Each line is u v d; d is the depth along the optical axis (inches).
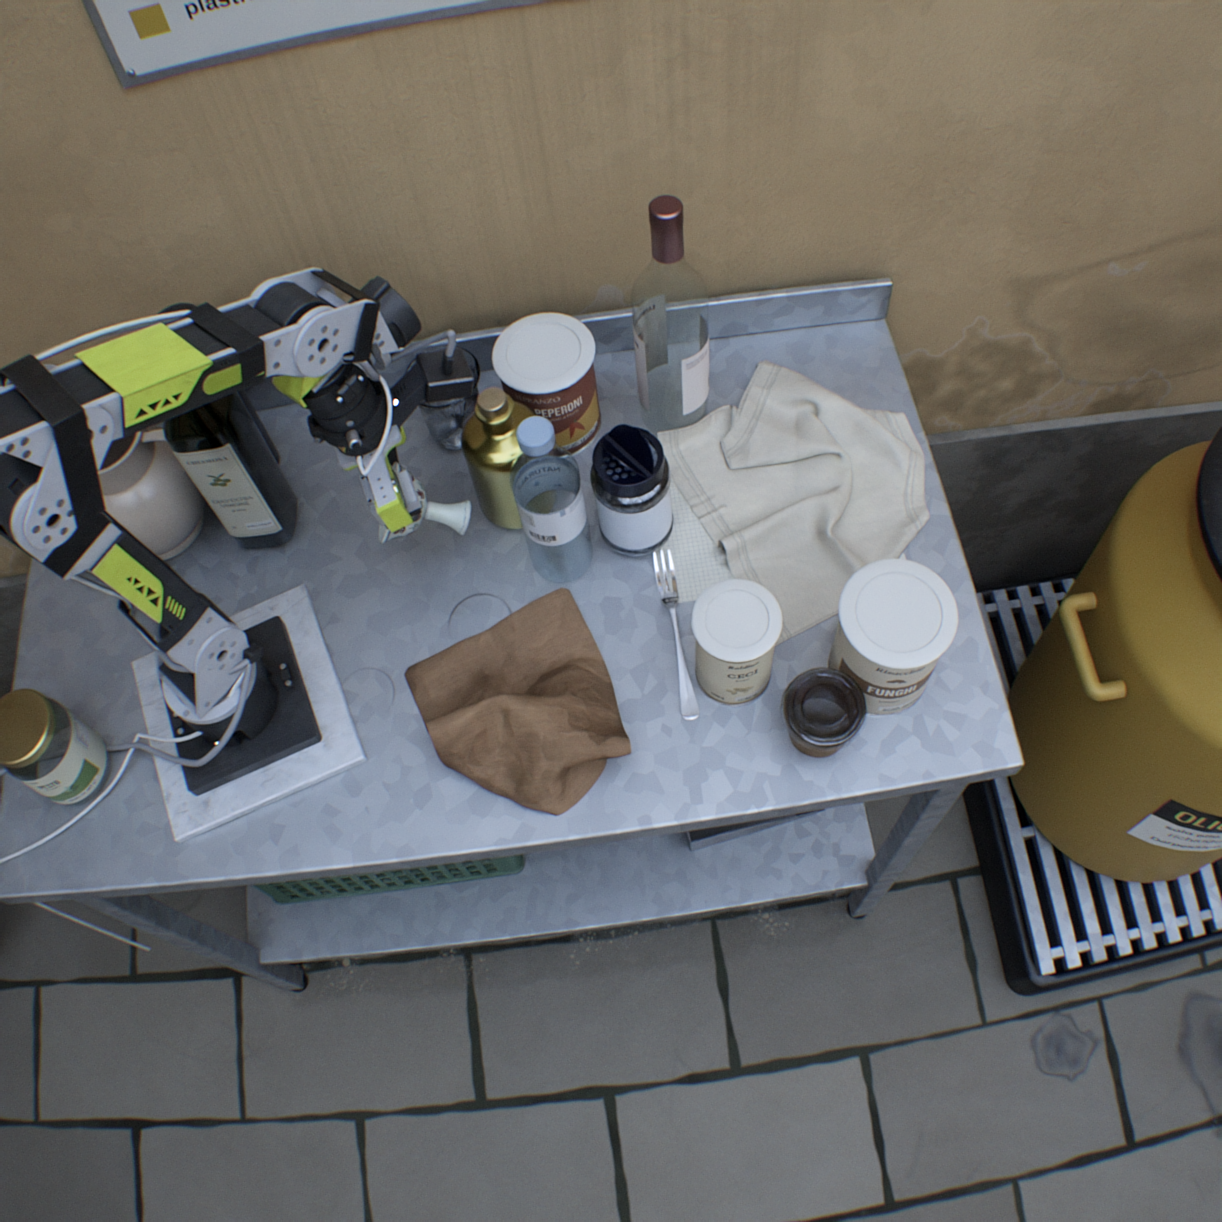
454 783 39.10
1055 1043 63.54
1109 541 49.43
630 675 40.69
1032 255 47.48
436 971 68.46
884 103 39.01
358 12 32.49
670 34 35.35
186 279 42.04
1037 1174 59.77
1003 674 69.67
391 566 43.51
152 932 49.23
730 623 36.53
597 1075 64.83
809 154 41.04
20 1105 64.53
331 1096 64.79
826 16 35.23
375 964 68.83
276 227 40.54
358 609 42.69
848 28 35.76
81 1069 65.79
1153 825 53.07
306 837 38.40
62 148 34.95
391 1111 64.24
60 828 38.75
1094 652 50.37
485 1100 64.39
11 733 35.61
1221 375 57.60
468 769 38.05
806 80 37.74
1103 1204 58.38
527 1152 62.73
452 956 68.88
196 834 38.44
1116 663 48.13
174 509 41.39
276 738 39.13
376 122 36.95
